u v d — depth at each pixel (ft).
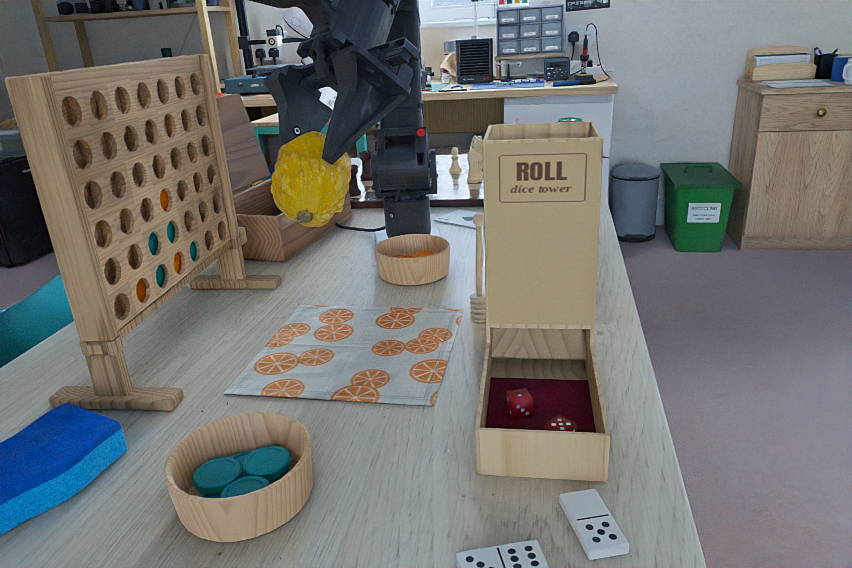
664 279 8.580
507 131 1.731
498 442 1.365
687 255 9.347
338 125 1.608
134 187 1.803
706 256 9.268
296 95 1.815
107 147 1.745
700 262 9.067
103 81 1.667
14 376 1.942
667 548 1.186
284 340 2.055
